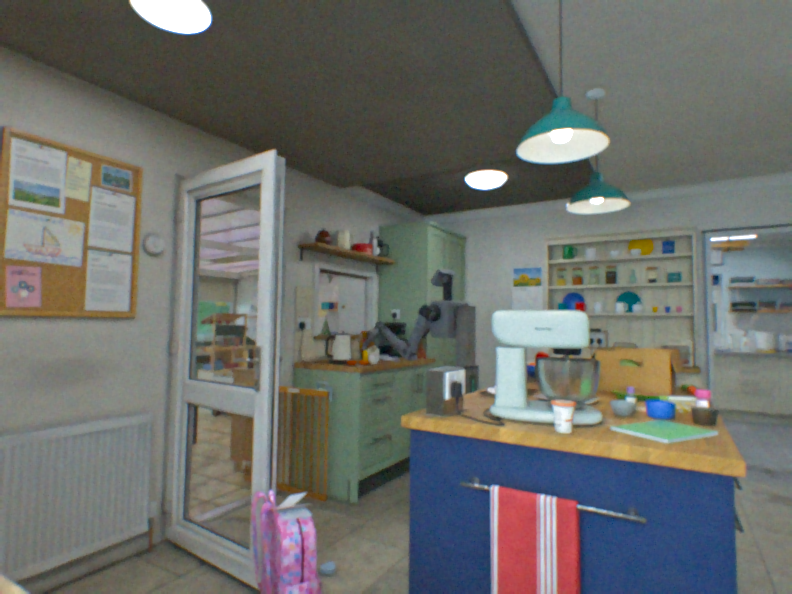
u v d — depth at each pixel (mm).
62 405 2129
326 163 3337
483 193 4249
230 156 2973
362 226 4238
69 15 1752
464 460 1407
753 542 2619
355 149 3060
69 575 2128
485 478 1370
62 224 2132
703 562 1088
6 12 1740
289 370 3395
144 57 2024
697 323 3856
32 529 1938
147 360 2478
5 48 1966
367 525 2768
